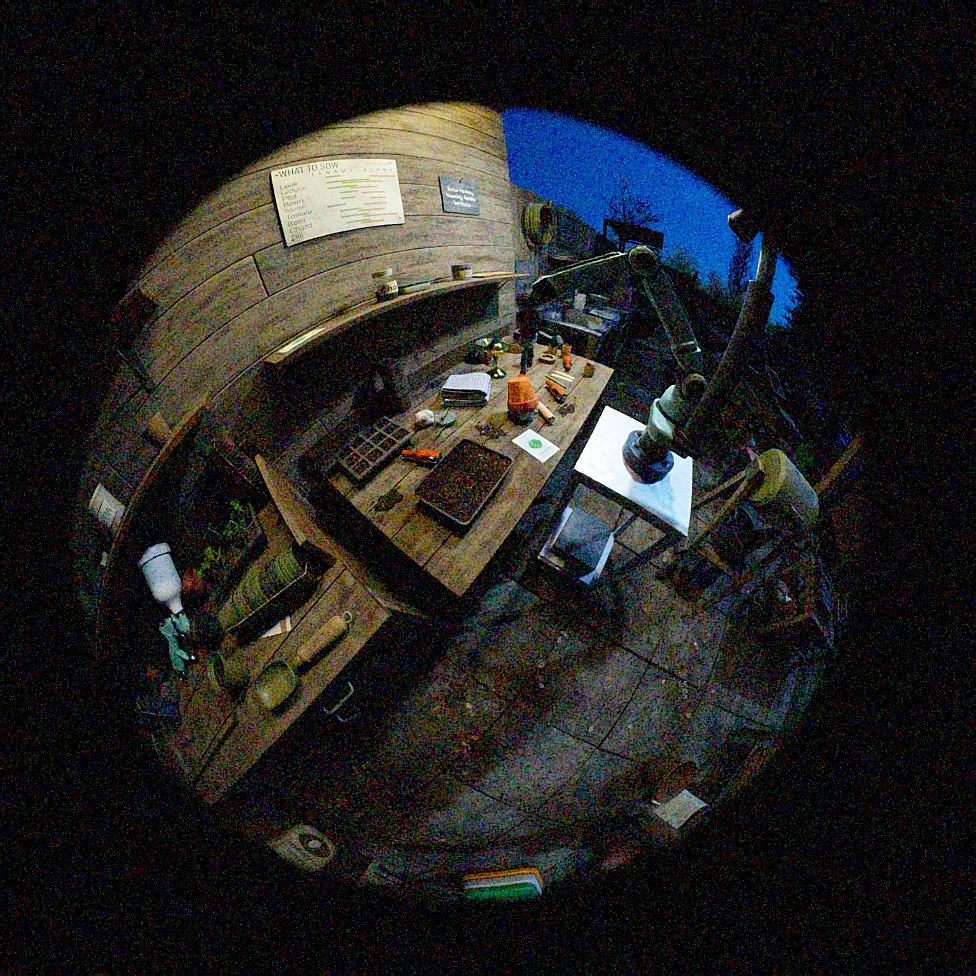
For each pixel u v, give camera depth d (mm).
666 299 222
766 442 1648
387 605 434
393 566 1351
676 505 485
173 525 331
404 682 988
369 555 1164
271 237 178
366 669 470
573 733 745
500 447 696
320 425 685
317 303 428
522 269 1037
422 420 744
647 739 599
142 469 199
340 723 741
